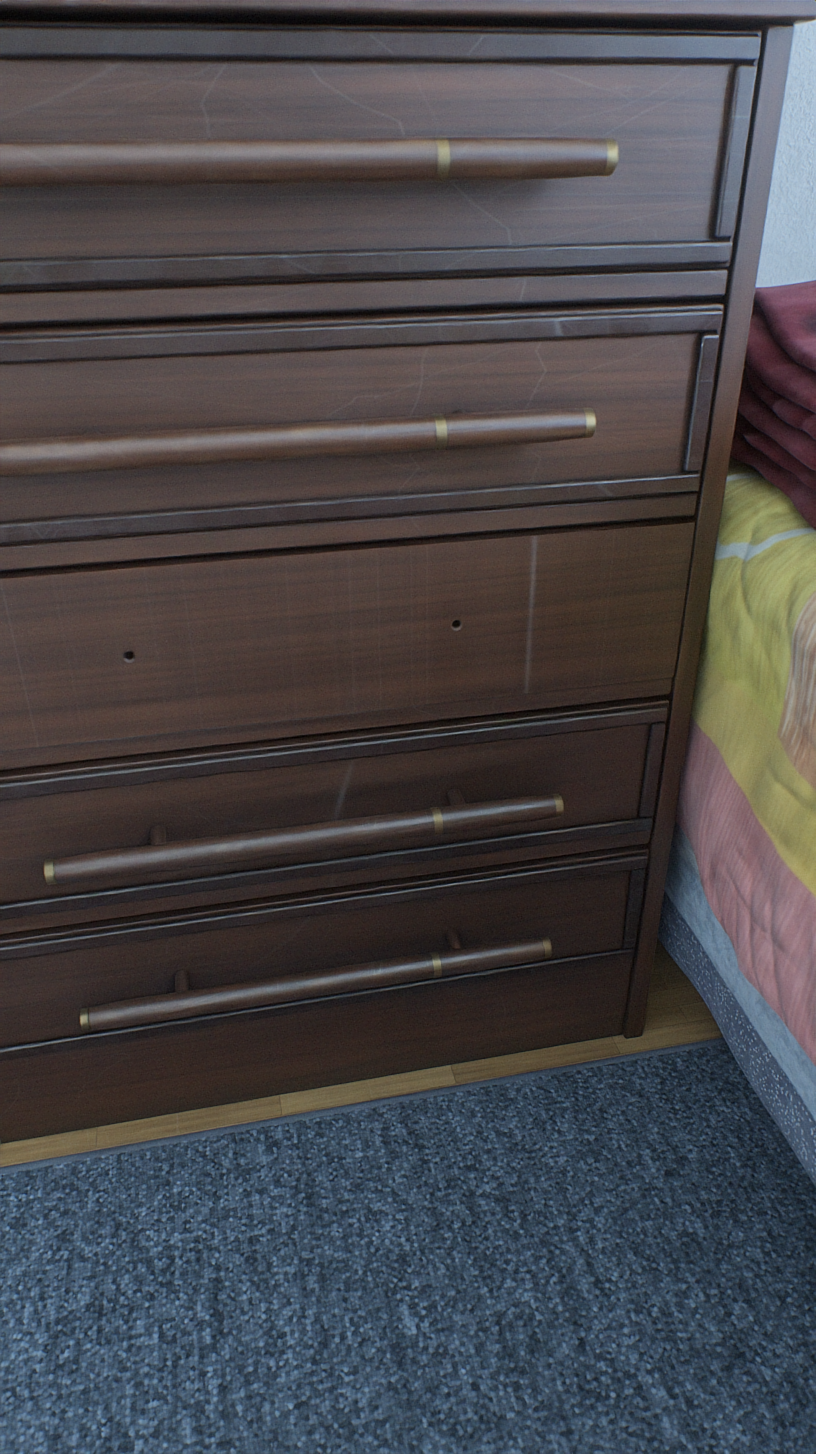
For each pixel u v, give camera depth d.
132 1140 0.879
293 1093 0.922
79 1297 0.755
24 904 0.746
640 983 0.938
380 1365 0.712
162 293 0.571
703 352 0.647
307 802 0.760
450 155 0.528
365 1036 0.905
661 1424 0.678
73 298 0.563
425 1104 0.904
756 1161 0.852
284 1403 0.691
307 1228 0.802
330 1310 0.746
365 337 0.598
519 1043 0.952
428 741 0.749
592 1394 0.694
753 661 0.706
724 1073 0.932
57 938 0.770
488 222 0.587
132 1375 0.707
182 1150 0.865
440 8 0.518
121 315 0.572
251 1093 0.910
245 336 0.584
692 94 0.576
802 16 0.555
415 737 0.747
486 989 0.902
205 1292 0.758
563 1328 0.733
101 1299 0.754
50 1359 0.717
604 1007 0.953
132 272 0.556
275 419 0.617
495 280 0.606
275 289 0.583
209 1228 0.803
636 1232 0.797
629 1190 0.829
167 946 0.800
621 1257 0.779
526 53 0.544
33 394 0.581
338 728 0.736
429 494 0.656
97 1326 0.737
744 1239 0.791
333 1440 0.671
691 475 0.689
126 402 0.594
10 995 0.791
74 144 0.495
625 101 0.571
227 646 0.684
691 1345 0.722
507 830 0.814
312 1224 0.805
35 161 0.491
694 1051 0.955
